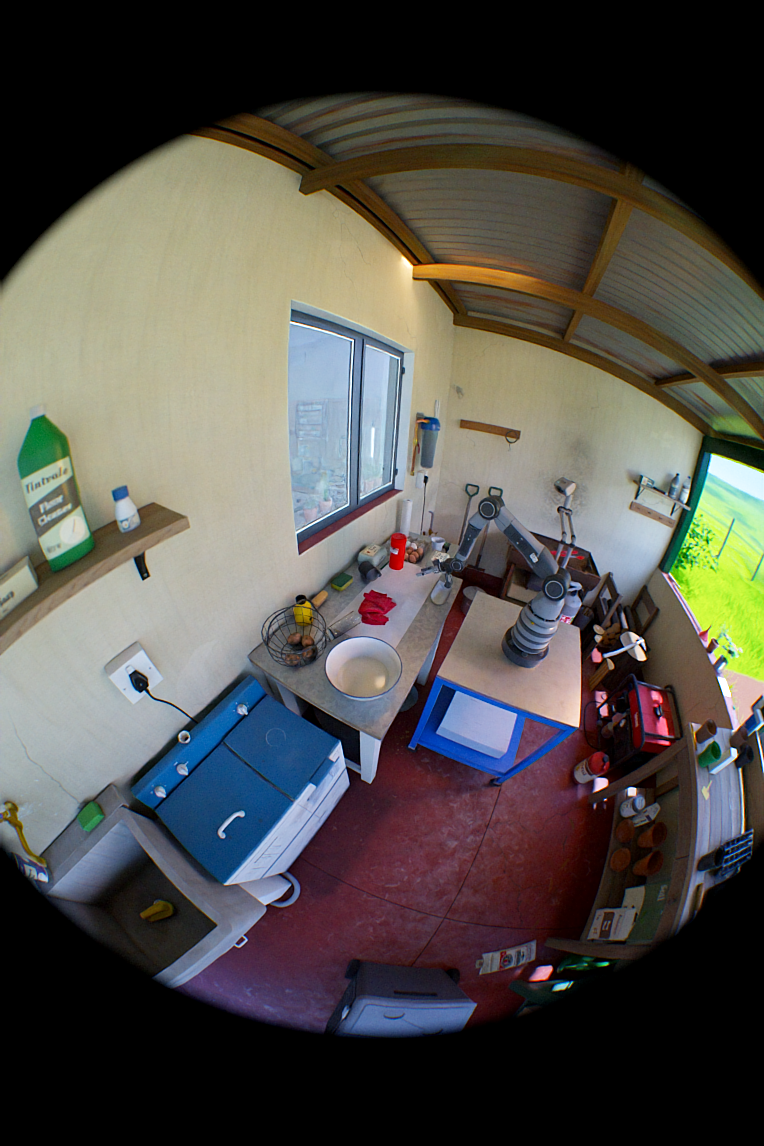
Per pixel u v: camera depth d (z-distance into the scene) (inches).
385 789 45.59
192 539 23.05
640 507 64.10
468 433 85.47
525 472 82.26
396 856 32.36
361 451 50.35
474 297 49.81
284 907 19.57
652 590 68.33
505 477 86.61
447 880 26.91
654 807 19.62
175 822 15.36
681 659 41.79
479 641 41.32
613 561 77.89
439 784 46.47
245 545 29.93
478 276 31.98
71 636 12.13
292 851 26.21
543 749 31.88
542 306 40.81
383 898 23.94
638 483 58.76
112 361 9.48
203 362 16.78
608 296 21.72
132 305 7.94
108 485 13.63
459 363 74.11
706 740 14.48
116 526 13.83
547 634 33.44
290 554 38.06
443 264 32.93
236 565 29.43
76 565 9.44
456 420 85.08
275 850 20.27
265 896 15.25
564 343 52.59
